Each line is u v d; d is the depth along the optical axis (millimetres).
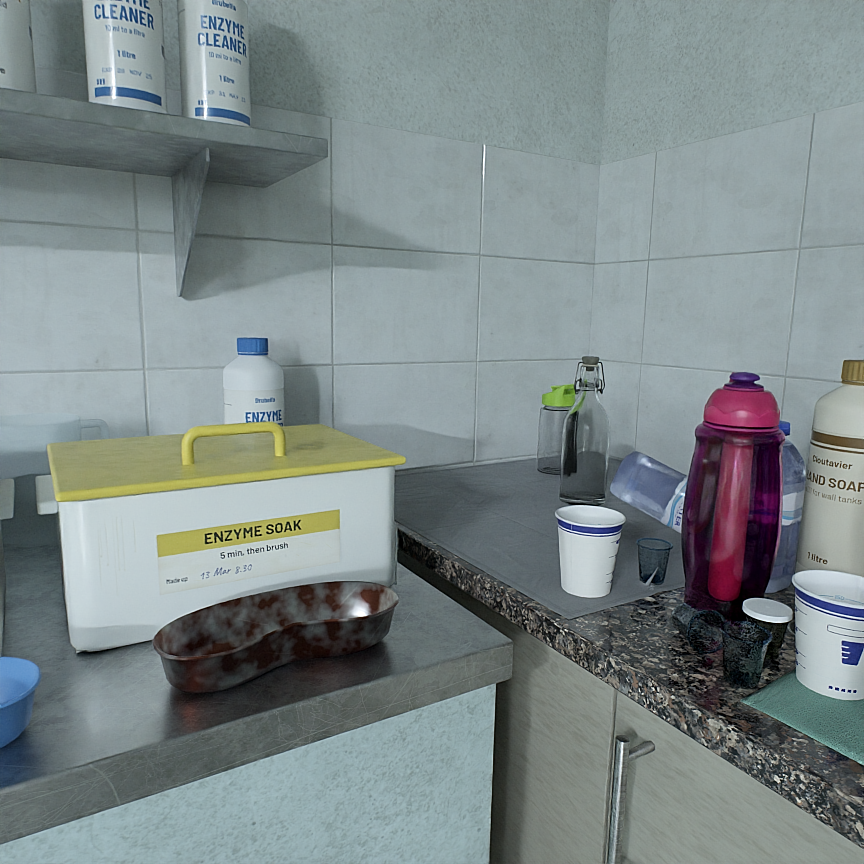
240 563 622
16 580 720
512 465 1314
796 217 1047
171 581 592
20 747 448
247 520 619
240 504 613
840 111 981
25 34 753
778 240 1075
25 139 772
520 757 780
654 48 1259
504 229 1290
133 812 475
